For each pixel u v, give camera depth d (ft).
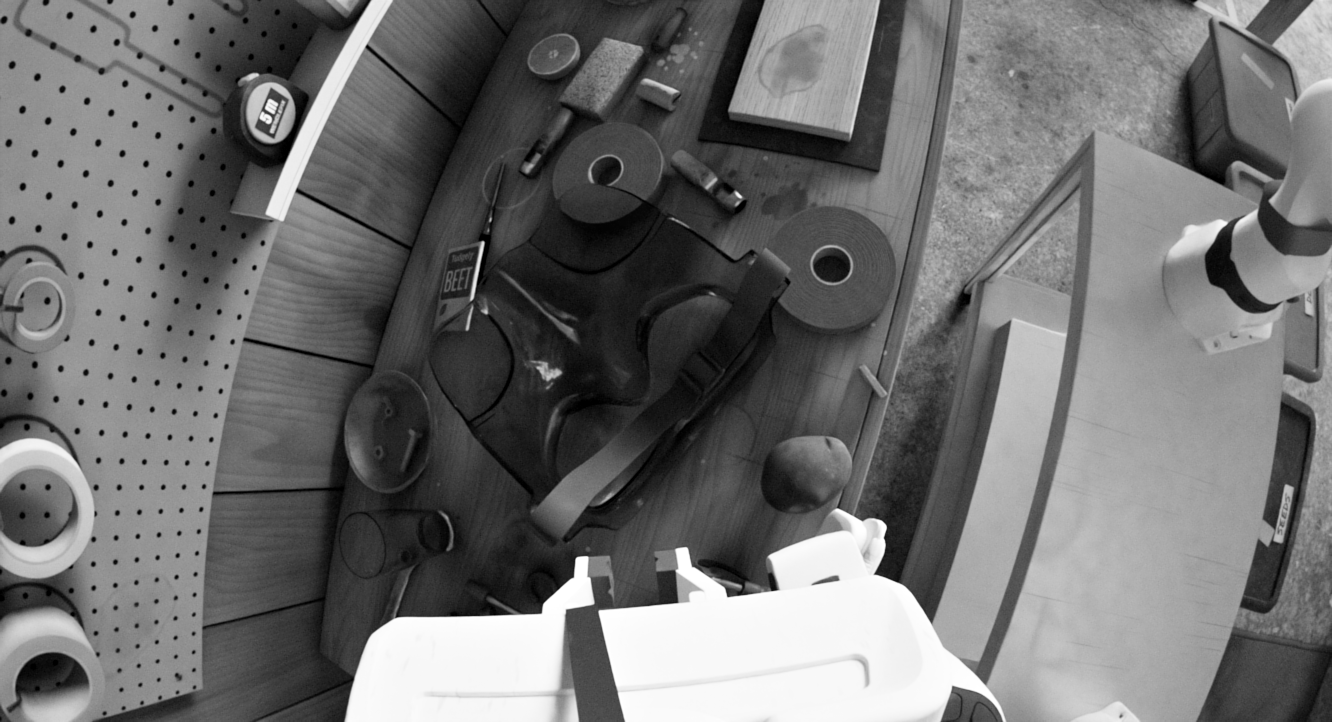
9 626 0.609
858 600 0.606
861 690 0.482
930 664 0.476
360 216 1.872
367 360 2.156
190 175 1.073
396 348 2.172
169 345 1.167
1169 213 1.883
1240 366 1.751
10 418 0.684
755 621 0.589
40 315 0.735
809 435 1.804
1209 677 1.638
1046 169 4.422
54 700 0.712
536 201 2.095
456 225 2.168
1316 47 3.500
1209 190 1.832
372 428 2.150
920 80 1.828
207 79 0.997
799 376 1.828
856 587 0.628
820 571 1.191
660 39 1.977
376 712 0.452
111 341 0.970
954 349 4.494
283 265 1.594
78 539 0.814
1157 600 1.762
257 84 1.022
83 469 0.930
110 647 1.013
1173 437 1.817
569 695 0.505
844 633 0.559
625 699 0.501
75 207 0.759
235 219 1.277
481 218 2.143
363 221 1.896
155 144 0.927
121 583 1.072
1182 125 4.089
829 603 0.606
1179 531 1.770
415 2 1.663
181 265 1.141
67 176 0.707
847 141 1.853
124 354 1.020
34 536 0.768
